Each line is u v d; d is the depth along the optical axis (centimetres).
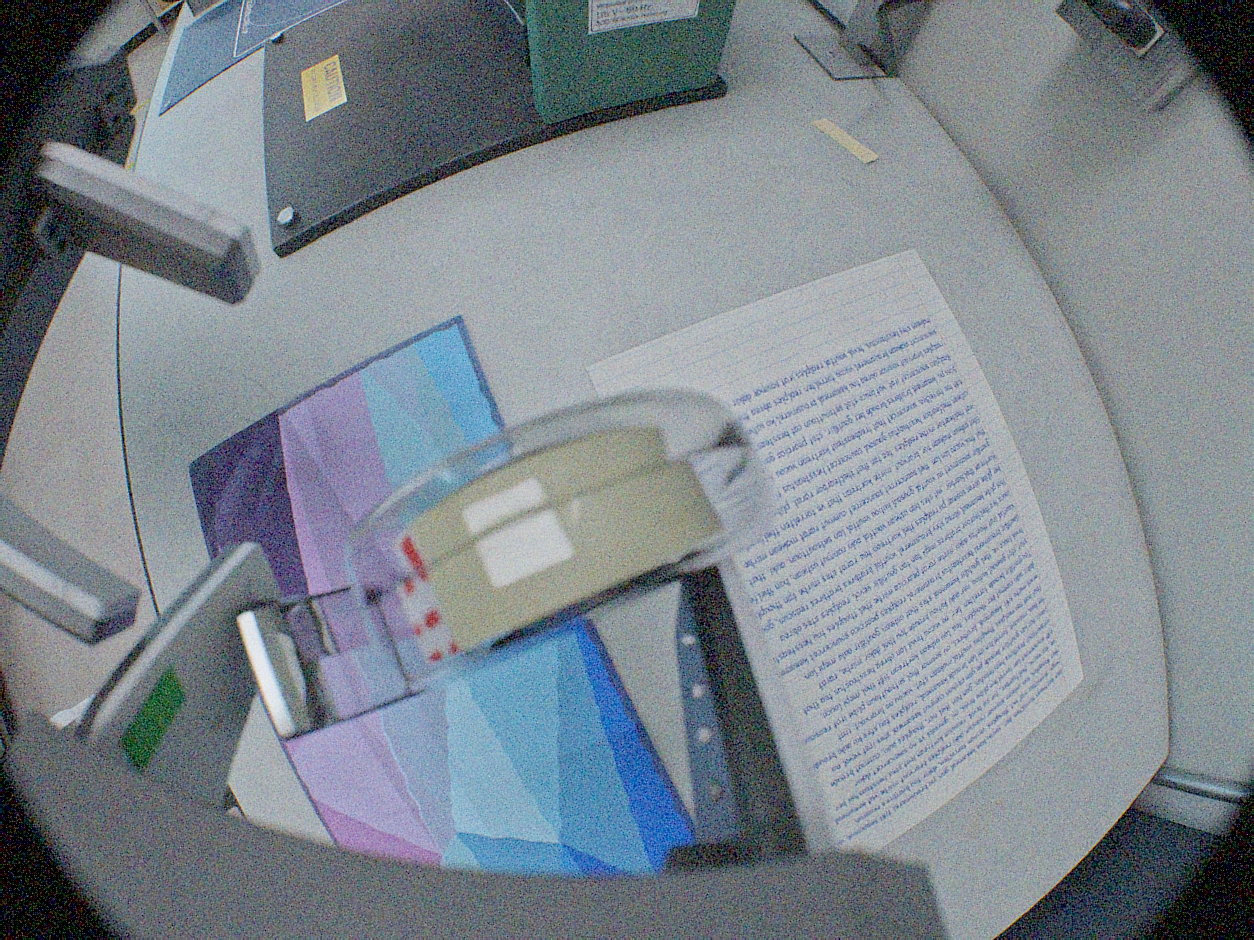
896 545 25.1
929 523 25.4
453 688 22.6
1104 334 26.6
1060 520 26.2
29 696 87.1
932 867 22.3
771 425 25.6
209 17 29.6
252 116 27.2
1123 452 28.1
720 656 7.0
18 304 5.2
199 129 26.9
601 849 21.7
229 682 7.4
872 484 25.5
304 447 23.8
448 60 27.1
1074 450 27.0
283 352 24.6
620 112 27.5
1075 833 22.8
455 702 22.5
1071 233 25.7
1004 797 23.2
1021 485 26.2
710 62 25.3
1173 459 23.3
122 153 6.8
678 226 27.1
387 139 25.8
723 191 27.7
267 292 25.1
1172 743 24.6
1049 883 22.0
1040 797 23.2
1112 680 24.8
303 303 25.1
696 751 7.3
